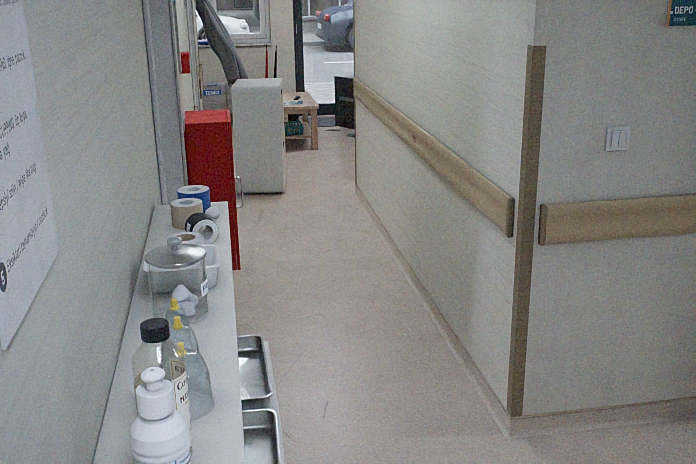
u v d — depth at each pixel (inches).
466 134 130.28
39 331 26.59
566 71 102.03
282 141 245.10
